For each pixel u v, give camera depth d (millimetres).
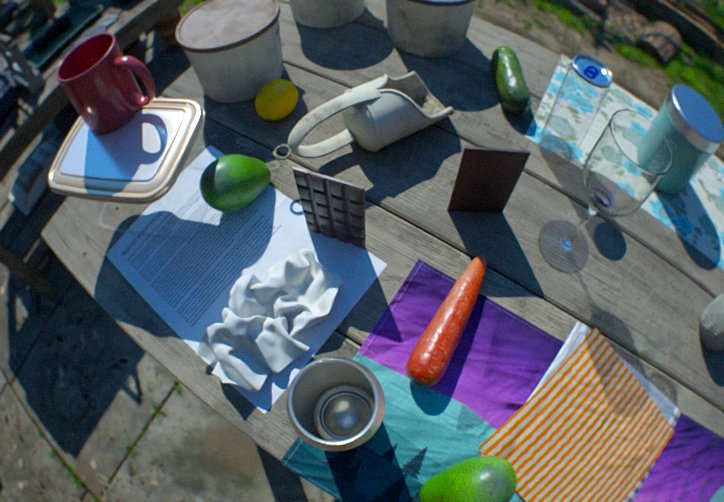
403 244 495
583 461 365
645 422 374
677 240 481
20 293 1318
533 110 584
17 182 1191
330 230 482
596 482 351
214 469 1063
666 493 328
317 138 567
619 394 394
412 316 456
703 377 390
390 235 500
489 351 435
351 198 402
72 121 1173
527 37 1847
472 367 428
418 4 540
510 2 1988
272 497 1027
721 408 366
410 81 572
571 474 360
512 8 1970
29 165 1208
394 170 540
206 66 532
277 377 432
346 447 259
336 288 439
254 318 417
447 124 572
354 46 653
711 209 501
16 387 1144
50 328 1255
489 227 500
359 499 371
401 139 562
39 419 1097
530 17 1931
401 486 376
